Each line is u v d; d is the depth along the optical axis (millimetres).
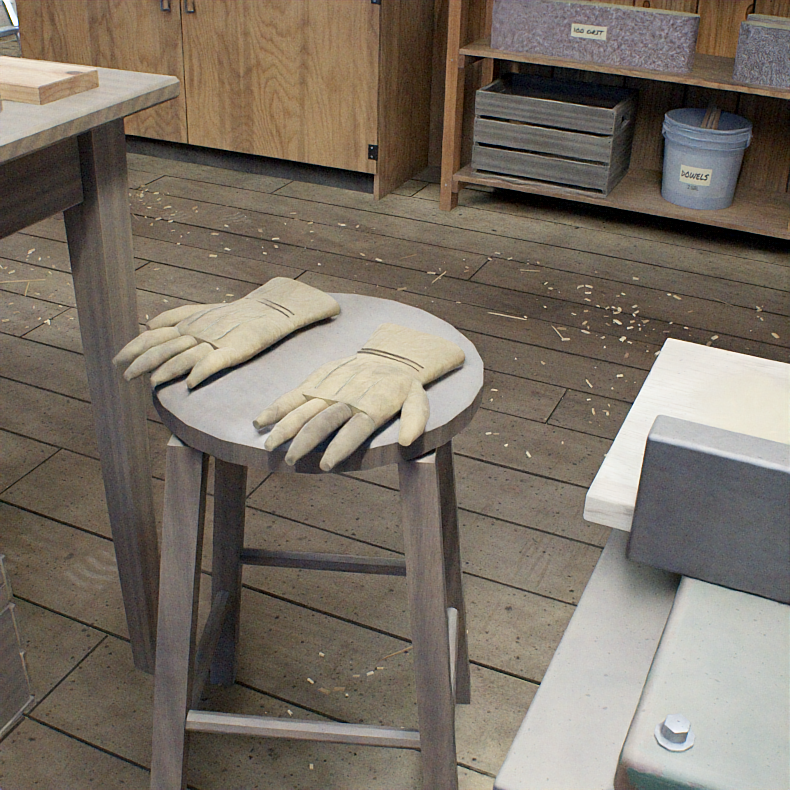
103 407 1280
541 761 468
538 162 3068
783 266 2953
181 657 1054
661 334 2538
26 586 1657
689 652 487
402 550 1776
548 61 2900
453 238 3044
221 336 1011
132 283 1227
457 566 1314
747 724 448
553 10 2882
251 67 3255
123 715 1430
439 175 3542
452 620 1338
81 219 1155
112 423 1286
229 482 1260
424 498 962
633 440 616
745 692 465
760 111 3102
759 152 3157
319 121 3243
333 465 855
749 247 3074
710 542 519
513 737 1422
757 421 638
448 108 3086
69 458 1982
